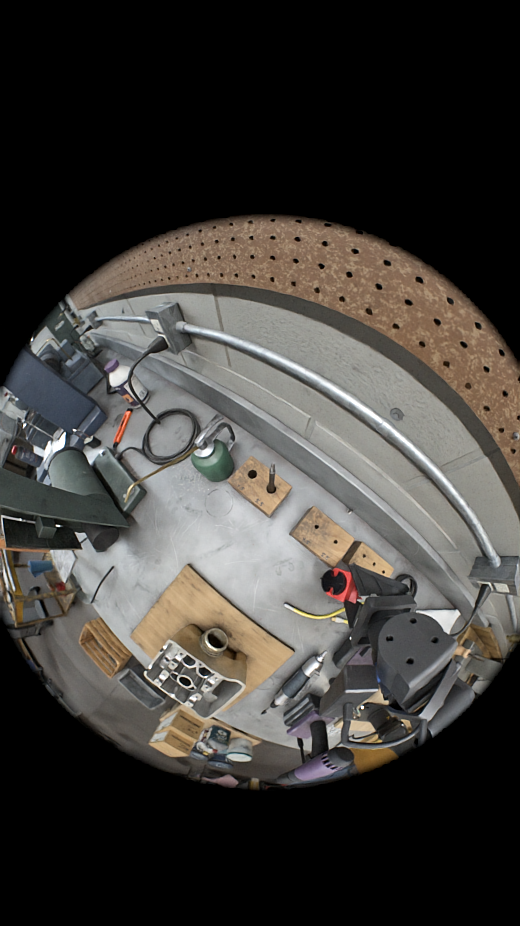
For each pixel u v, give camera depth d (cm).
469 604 24.8
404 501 27.8
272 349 20.9
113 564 36.0
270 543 37.4
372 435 22.5
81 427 39.6
